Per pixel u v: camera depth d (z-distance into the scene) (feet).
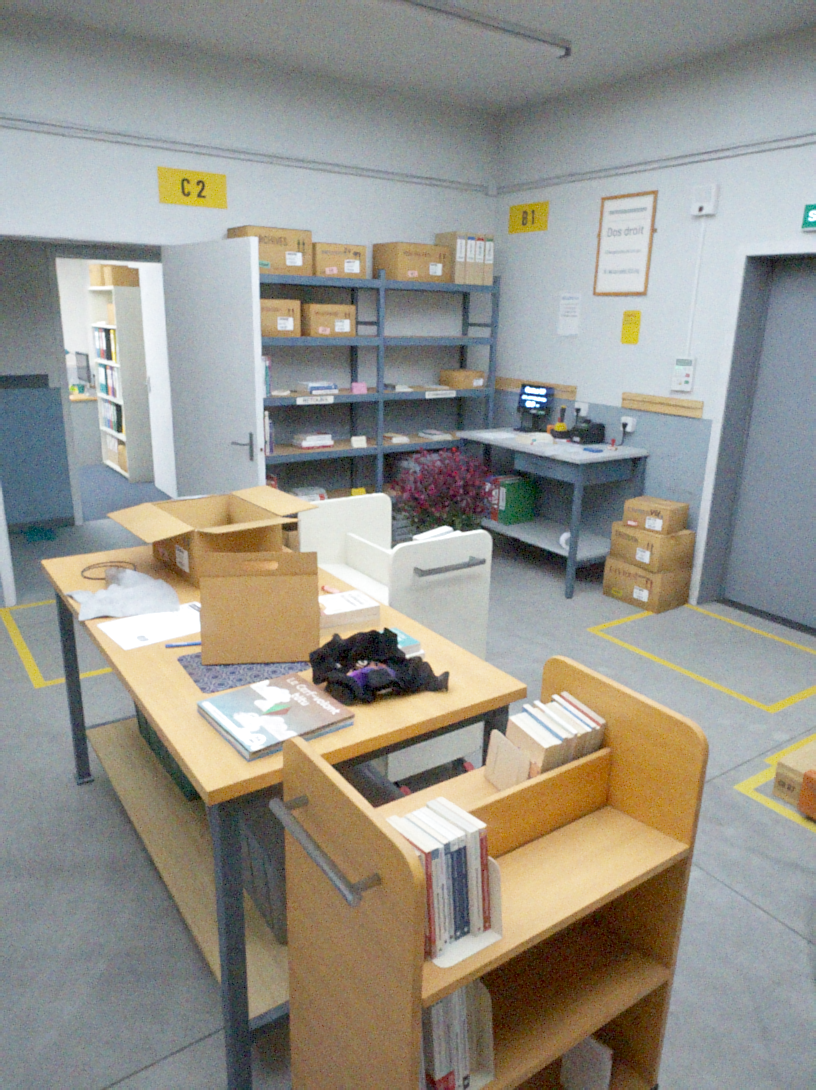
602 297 16.721
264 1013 5.673
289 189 16.000
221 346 13.722
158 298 21.997
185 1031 6.267
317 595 6.373
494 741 5.338
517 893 4.439
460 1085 4.258
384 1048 3.983
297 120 15.730
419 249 16.758
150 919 7.402
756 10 11.847
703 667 13.060
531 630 14.415
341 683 5.725
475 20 12.263
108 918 7.401
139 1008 6.462
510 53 14.075
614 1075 5.471
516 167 18.241
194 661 6.357
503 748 5.266
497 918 4.086
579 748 5.157
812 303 13.910
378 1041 4.031
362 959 4.044
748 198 13.729
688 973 6.943
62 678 12.115
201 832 7.611
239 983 5.326
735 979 6.893
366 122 16.574
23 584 16.117
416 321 18.565
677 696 12.034
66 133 13.439
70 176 13.717
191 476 15.608
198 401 14.786
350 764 5.423
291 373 17.076
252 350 12.936
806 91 12.660
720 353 14.621
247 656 6.314
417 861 3.505
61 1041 6.156
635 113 15.369
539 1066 4.453
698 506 15.514
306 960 4.720
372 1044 4.099
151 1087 5.811
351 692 5.734
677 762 4.790
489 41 13.483
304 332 16.159
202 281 13.837
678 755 4.776
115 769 8.608
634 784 5.113
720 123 13.950
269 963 6.108
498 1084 4.312
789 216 13.185
